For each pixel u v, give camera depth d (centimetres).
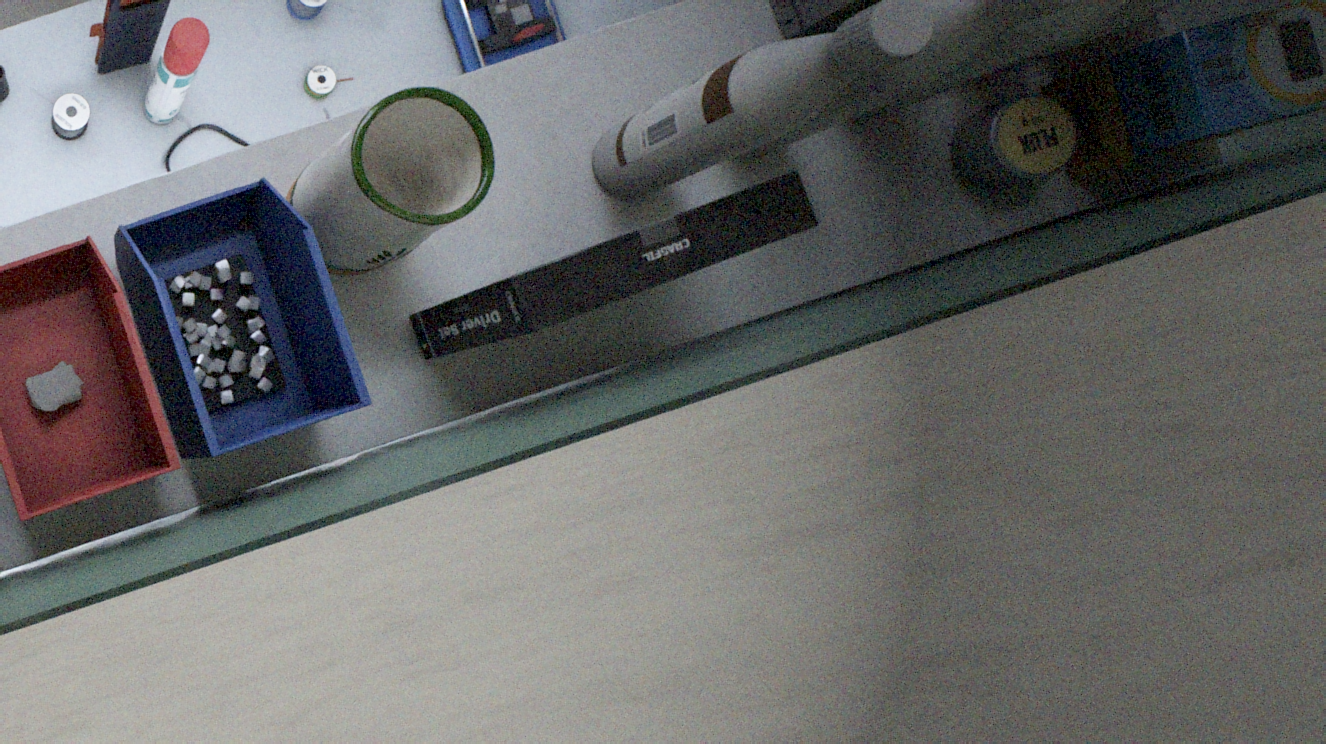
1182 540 11.0
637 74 48.6
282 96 96.0
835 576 13.2
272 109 96.0
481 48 94.3
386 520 28.6
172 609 26.0
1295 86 42.4
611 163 46.9
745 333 45.8
